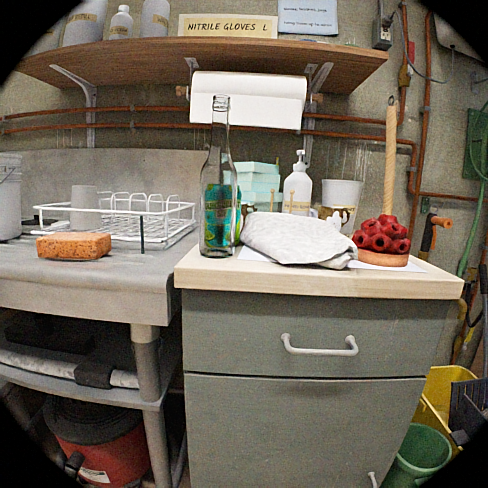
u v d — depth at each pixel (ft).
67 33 1.835
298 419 1.382
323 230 1.470
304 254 1.217
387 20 2.260
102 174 2.743
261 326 1.250
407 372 1.312
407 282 1.141
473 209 2.939
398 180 2.878
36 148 2.812
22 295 1.188
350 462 1.473
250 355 1.287
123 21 1.911
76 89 2.668
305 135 2.776
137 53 1.946
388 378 1.336
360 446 1.439
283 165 2.856
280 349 1.278
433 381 3.237
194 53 1.969
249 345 1.274
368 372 1.310
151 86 2.673
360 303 1.221
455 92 2.636
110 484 2.145
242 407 1.363
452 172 2.846
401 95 2.594
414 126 2.740
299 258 1.192
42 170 2.729
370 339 1.264
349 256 1.167
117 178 2.753
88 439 1.917
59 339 1.794
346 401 1.353
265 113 2.029
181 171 2.735
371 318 1.238
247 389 1.335
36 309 1.203
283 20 2.502
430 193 2.807
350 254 1.165
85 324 2.231
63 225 1.938
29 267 1.162
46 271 1.155
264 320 1.243
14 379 1.443
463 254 2.779
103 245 1.438
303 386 1.329
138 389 1.559
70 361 1.727
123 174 2.743
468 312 2.985
